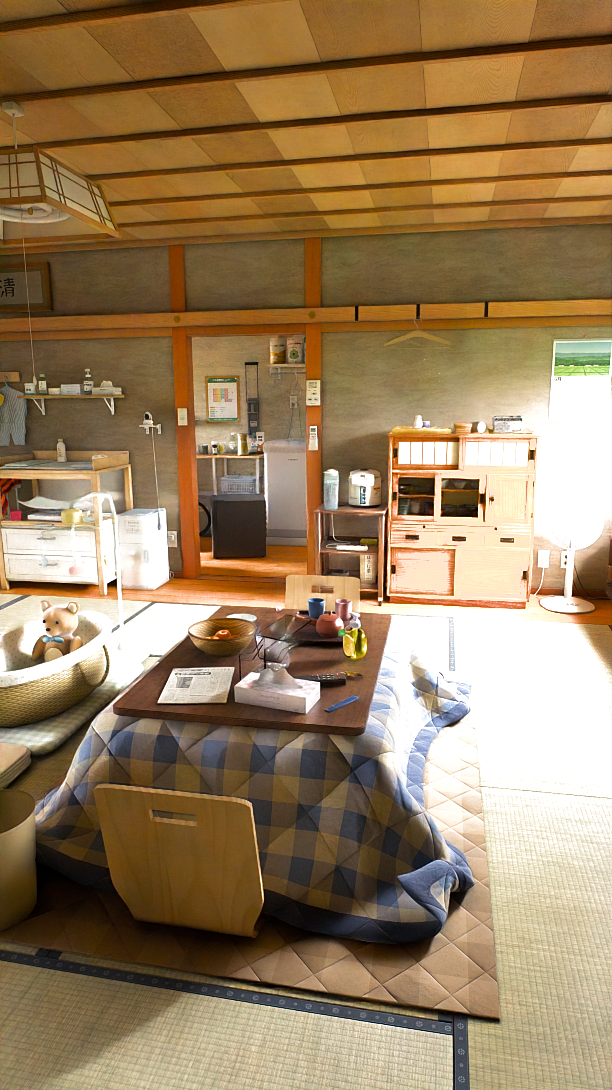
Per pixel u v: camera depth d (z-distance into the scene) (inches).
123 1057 53.80
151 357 191.11
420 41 83.05
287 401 263.15
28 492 206.96
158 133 110.54
